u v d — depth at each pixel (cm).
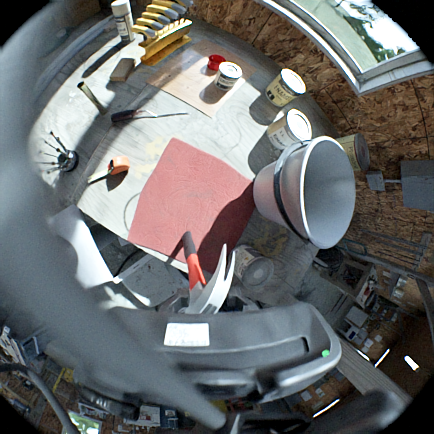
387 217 64.7
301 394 256.4
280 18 15.8
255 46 35.1
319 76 33.0
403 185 31.7
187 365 6.2
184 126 38.7
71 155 28.7
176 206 42.7
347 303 310.2
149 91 33.5
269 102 42.6
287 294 59.9
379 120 27.4
